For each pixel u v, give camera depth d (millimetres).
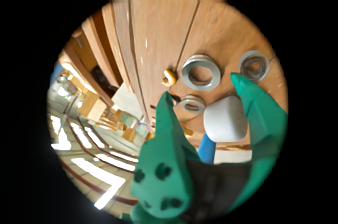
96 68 1004
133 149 9743
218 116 74
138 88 162
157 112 63
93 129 9348
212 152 199
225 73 67
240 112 62
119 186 2672
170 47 66
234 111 62
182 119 225
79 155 3372
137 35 61
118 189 2392
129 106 3903
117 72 160
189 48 61
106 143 9125
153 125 505
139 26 51
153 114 286
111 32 59
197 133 302
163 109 61
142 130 8457
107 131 9890
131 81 146
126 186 2909
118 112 5989
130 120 5680
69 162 1949
